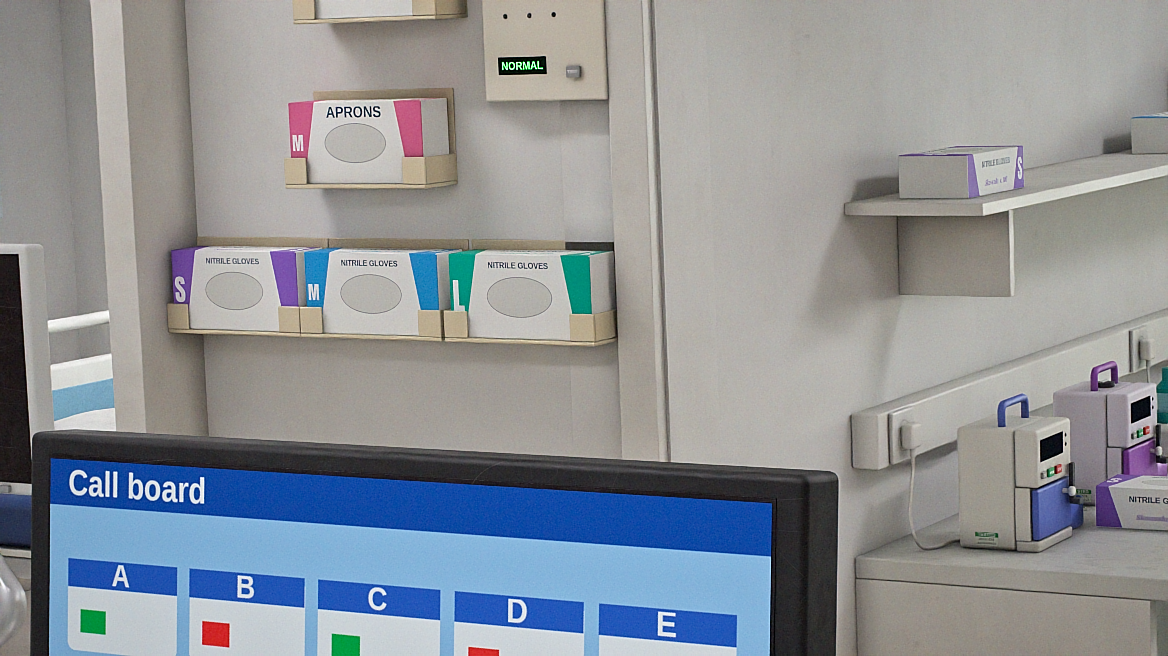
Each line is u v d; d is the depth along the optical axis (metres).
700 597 1.776
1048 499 4.649
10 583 2.753
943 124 4.916
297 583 1.934
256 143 4.354
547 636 1.834
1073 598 4.464
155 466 1.995
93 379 7.548
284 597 1.940
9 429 2.627
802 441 4.480
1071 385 5.094
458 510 1.867
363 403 4.310
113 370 4.356
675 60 4.032
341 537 1.915
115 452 2.015
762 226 4.344
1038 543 4.620
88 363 7.530
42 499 2.050
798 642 1.744
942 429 4.821
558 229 4.098
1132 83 5.711
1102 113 5.571
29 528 6.857
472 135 4.154
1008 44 5.156
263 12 4.318
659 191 4.002
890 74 4.726
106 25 4.283
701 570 1.776
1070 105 5.424
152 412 4.350
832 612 1.775
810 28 4.467
